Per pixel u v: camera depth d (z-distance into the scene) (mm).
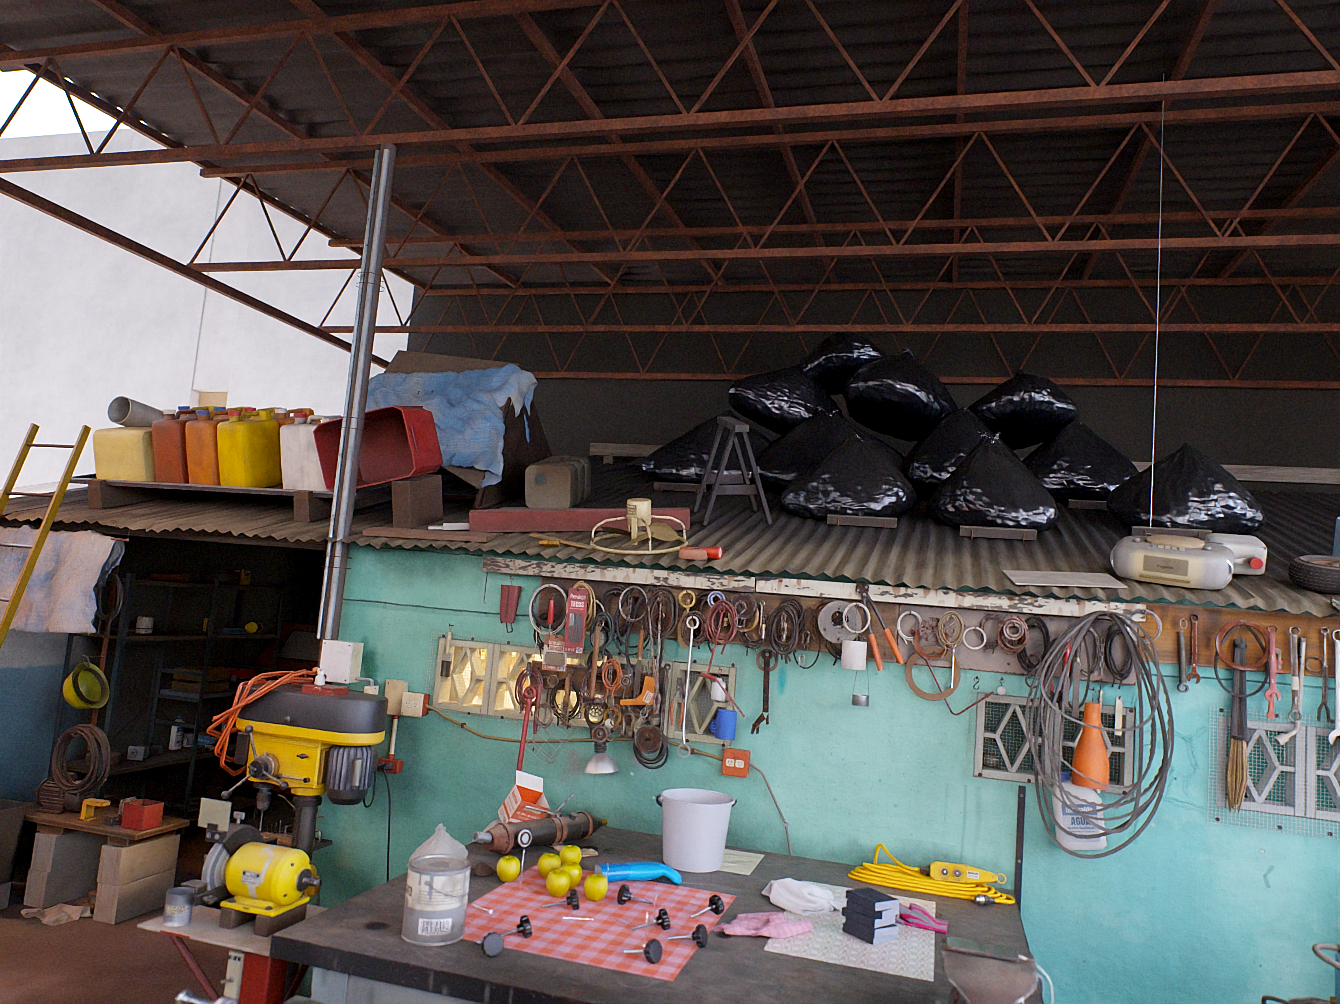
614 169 6565
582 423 9234
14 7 5053
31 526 4955
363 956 2390
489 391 5577
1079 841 3363
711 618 3776
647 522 4149
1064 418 5696
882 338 8536
